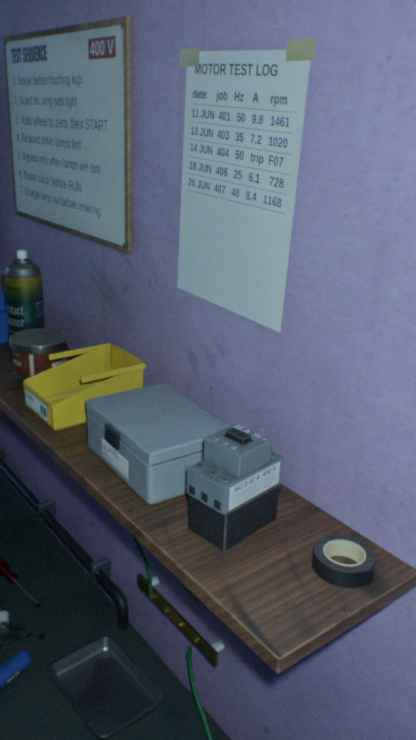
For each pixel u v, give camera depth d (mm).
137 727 1019
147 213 932
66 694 1042
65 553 1411
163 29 821
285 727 906
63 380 1003
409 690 703
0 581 1320
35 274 1125
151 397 857
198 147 809
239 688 984
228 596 609
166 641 1151
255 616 586
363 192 624
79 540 1391
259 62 698
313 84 647
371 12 580
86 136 1013
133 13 866
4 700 1056
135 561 1189
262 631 569
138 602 1213
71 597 1285
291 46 658
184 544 680
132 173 944
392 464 661
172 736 1007
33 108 1143
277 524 720
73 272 1162
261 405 811
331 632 581
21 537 1458
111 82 926
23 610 1247
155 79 855
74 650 1127
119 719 1028
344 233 652
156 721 1030
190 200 843
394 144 587
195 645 1003
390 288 621
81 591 1302
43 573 1348
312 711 849
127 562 1218
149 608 1180
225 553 669
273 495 709
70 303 1197
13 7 1147
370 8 580
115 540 1242
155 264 942
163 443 739
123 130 925
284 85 676
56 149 1103
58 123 1079
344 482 721
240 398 842
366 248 634
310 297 707
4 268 1433
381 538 693
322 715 834
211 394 893
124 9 880
